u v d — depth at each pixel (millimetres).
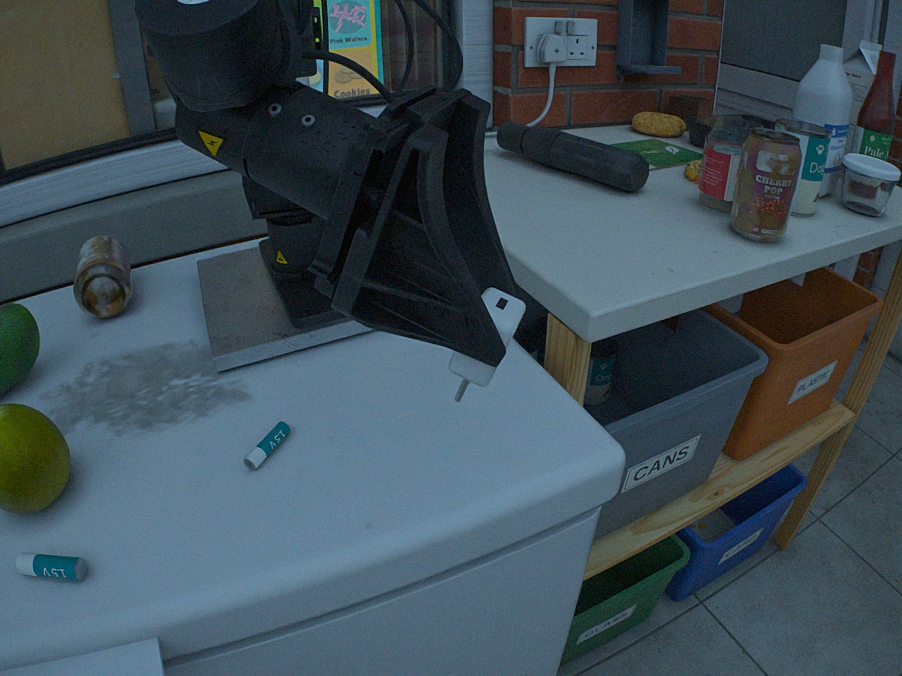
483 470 368
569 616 498
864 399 950
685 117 909
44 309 562
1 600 255
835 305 941
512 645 475
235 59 203
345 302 266
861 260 1865
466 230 297
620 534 776
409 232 254
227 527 324
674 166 792
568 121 986
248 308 515
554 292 480
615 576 1196
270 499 345
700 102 972
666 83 1031
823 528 1254
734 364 768
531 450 383
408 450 385
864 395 942
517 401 428
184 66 198
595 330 449
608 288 472
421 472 367
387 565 323
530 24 846
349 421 410
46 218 699
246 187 471
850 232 598
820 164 597
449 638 415
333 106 254
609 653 1037
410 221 238
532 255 527
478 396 434
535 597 440
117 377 451
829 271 940
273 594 296
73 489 340
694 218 614
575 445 386
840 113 631
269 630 312
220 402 427
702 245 550
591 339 452
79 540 304
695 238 565
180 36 180
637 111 1035
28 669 237
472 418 412
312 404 426
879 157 677
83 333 516
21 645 237
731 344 766
